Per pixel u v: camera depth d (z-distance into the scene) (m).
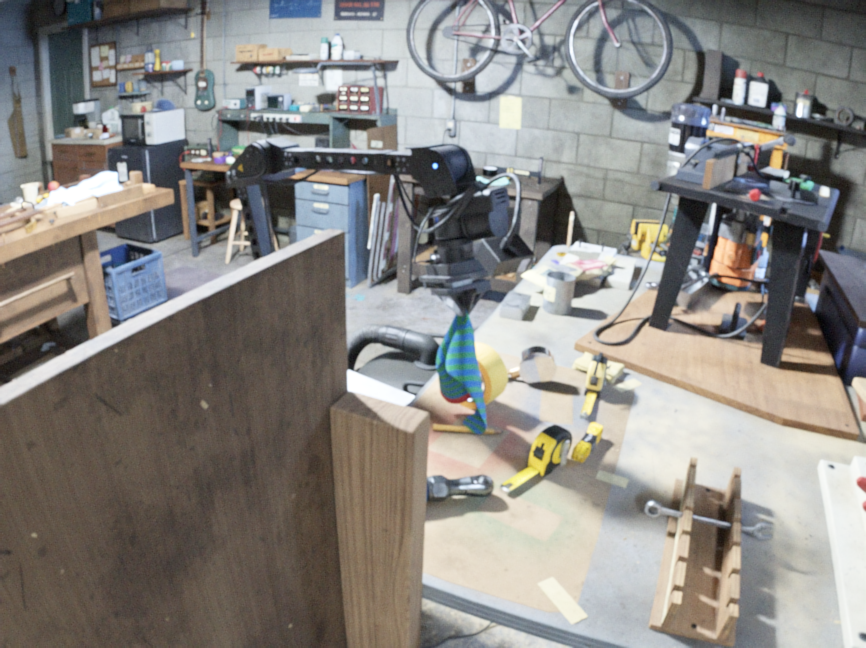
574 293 1.639
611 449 0.986
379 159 0.944
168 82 4.848
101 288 2.609
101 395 0.308
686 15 3.120
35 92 5.720
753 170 1.533
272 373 0.464
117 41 4.900
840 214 3.145
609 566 0.743
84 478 0.303
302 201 3.931
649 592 0.698
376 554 0.611
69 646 0.297
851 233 3.147
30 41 5.442
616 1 3.255
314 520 0.574
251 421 0.450
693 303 1.557
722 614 0.625
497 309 1.513
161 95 4.924
